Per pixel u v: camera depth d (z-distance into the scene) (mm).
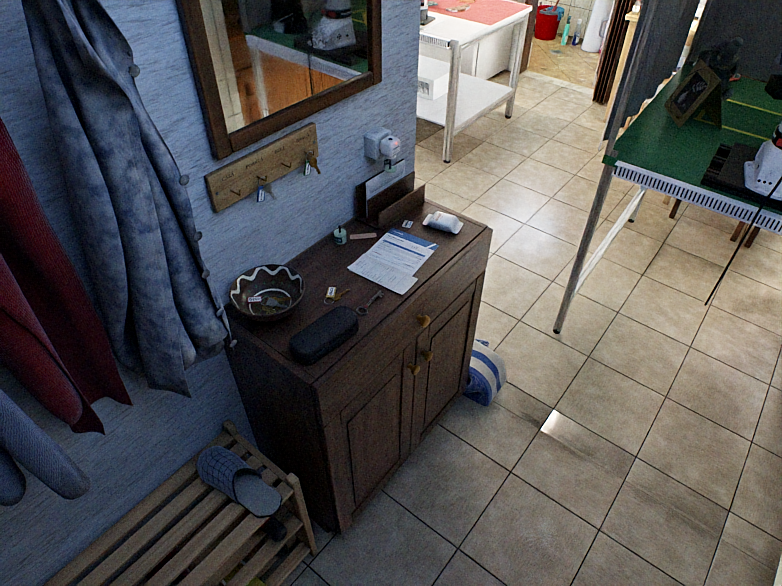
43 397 805
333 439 1238
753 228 2914
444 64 3621
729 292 2527
